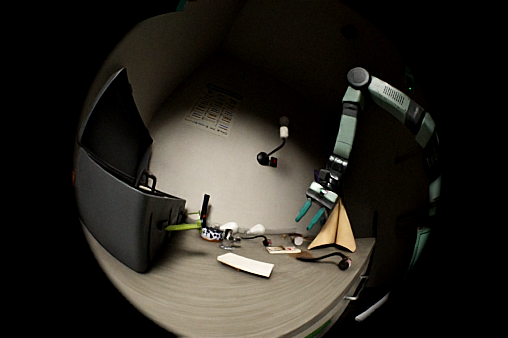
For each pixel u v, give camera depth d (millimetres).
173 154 469
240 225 531
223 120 657
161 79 343
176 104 530
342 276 92
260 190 643
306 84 1197
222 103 690
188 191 463
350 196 1081
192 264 124
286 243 382
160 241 118
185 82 593
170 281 59
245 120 740
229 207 535
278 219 642
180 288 56
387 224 507
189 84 606
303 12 302
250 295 80
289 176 781
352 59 605
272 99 975
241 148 663
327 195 289
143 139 337
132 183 212
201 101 618
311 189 324
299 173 841
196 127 562
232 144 643
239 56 963
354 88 228
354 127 261
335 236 314
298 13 334
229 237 260
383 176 724
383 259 332
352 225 914
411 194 314
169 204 164
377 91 151
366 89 192
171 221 193
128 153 233
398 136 548
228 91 748
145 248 62
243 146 674
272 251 262
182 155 491
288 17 417
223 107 684
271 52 884
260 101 880
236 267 143
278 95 1056
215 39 558
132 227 54
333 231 305
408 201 334
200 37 368
